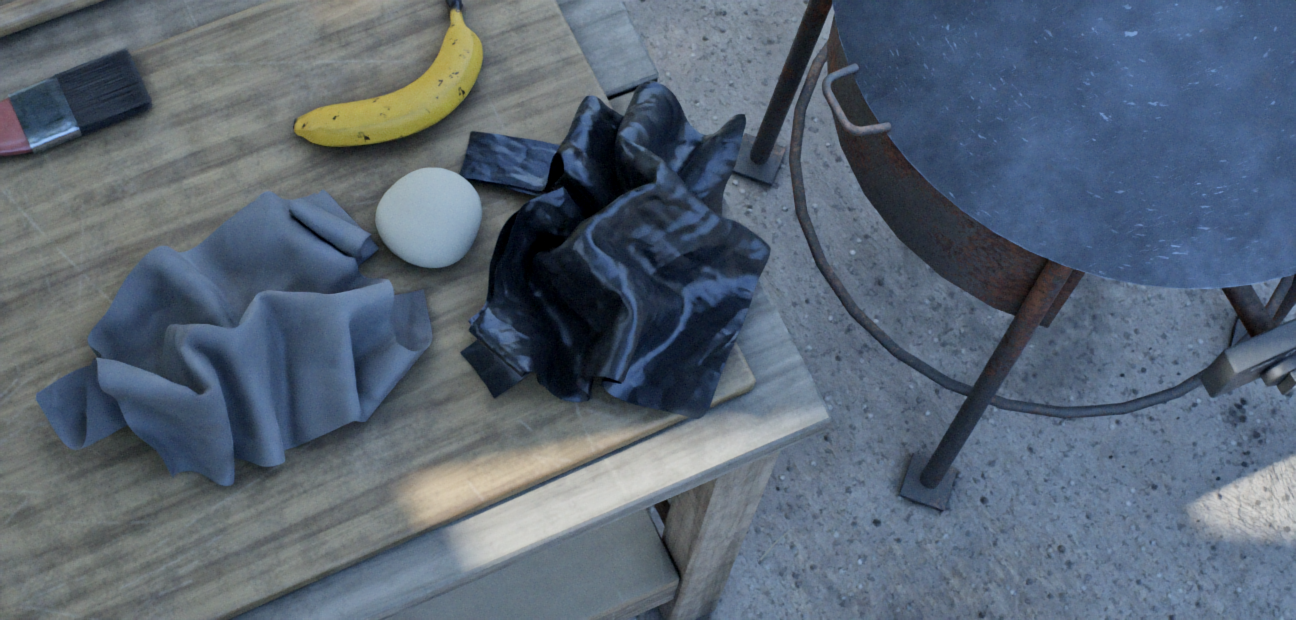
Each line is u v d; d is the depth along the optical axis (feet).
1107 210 5.447
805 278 7.383
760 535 6.991
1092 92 5.520
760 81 7.663
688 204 4.787
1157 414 7.282
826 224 7.472
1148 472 7.196
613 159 5.023
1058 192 5.456
